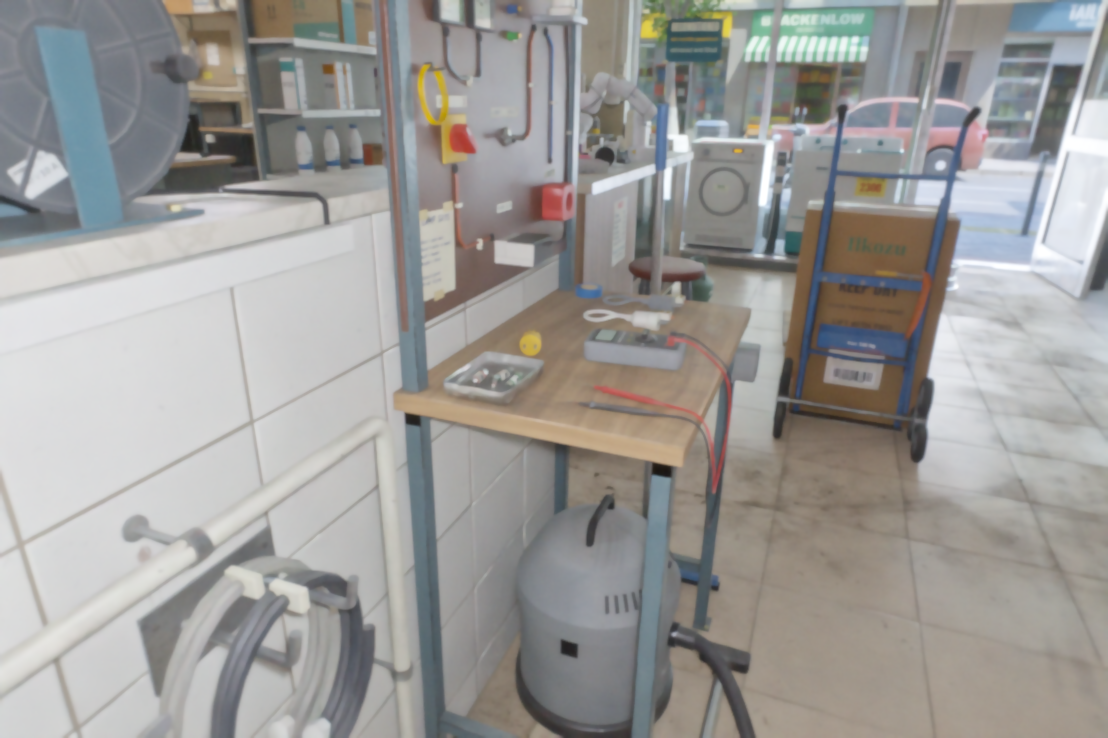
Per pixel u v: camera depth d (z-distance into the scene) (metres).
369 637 0.863
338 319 0.914
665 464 0.939
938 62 5.554
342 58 4.074
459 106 1.058
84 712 0.656
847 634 1.786
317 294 0.868
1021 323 4.354
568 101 1.455
